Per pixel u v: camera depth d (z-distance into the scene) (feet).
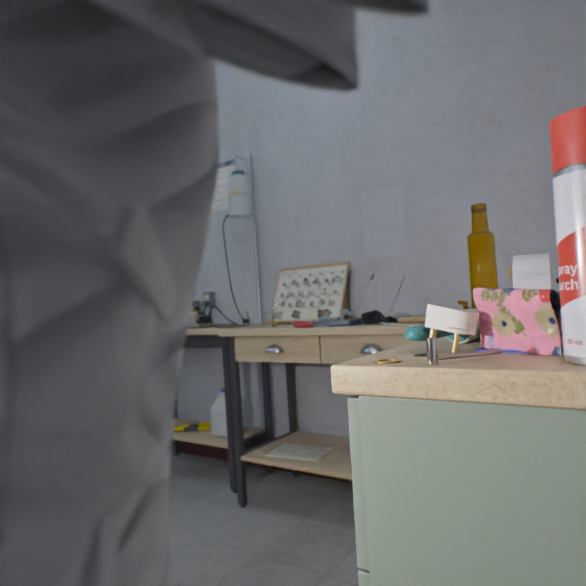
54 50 0.491
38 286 0.350
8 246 0.338
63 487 0.389
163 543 0.612
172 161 0.523
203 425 9.543
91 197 0.439
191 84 0.547
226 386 8.306
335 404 8.615
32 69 0.469
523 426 1.439
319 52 0.441
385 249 7.992
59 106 0.472
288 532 6.827
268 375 9.174
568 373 1.374
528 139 6.743
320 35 0.445
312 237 8.785
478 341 2.352
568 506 1.378
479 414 1.509
